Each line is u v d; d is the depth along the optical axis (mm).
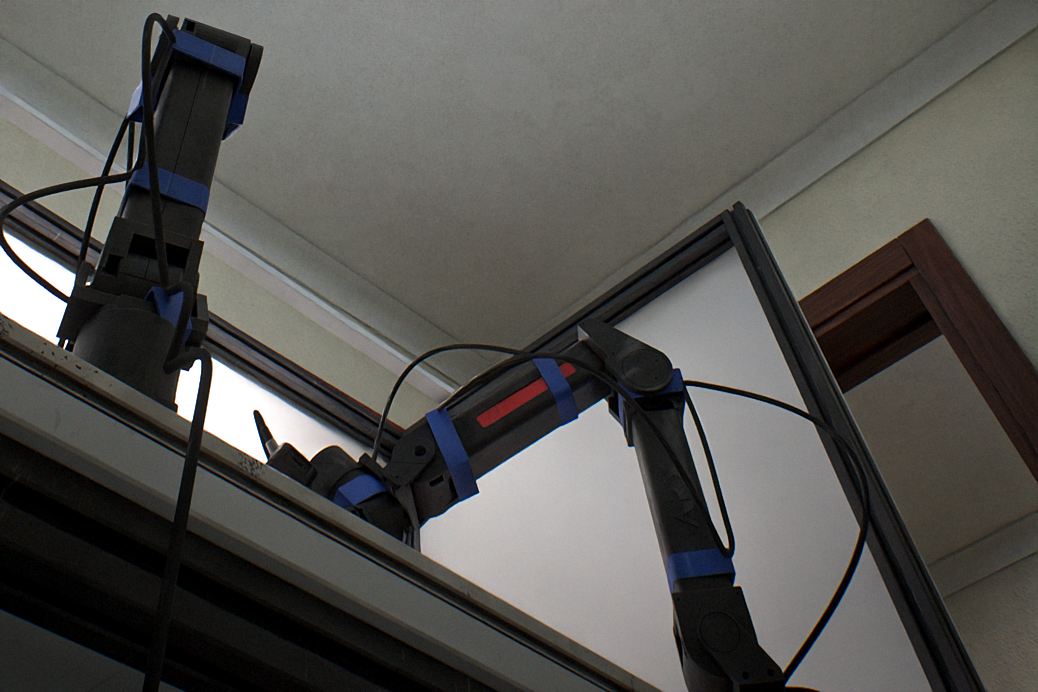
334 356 2531
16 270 1541
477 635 535
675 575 873
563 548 1521
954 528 3367
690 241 1669
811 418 928
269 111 2441
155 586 426
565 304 2795
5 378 427
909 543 1153
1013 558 3349
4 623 493
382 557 546
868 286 2193
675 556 885
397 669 494
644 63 2397
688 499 929
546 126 2484
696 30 2354
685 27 2350
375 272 2717
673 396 1023
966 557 3428
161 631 369
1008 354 1882
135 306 566
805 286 2333
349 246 2667
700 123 2491
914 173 2297
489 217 2628
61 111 2382
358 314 2708
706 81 2428
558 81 2418
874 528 1171
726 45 2378
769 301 1476
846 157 2462
